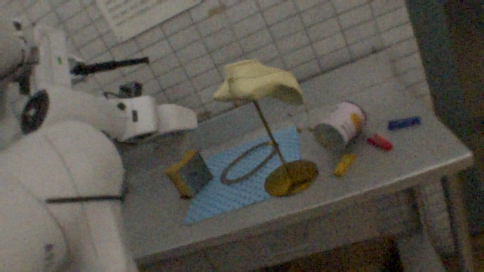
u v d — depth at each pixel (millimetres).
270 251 758
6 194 238
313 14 1018
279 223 715
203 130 1185
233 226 746
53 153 289
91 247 297
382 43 1034
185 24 1067
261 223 719
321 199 696
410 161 672
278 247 778
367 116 909
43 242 247
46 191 263
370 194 664
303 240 762
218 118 1160
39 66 668
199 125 1178
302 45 1062
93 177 307
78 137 319
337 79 1065
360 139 827
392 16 997
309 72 1096
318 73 1095
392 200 1275
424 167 637
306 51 1068
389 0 978
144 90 1176
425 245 1213
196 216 844
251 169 933
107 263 301
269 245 771
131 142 585
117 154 353
